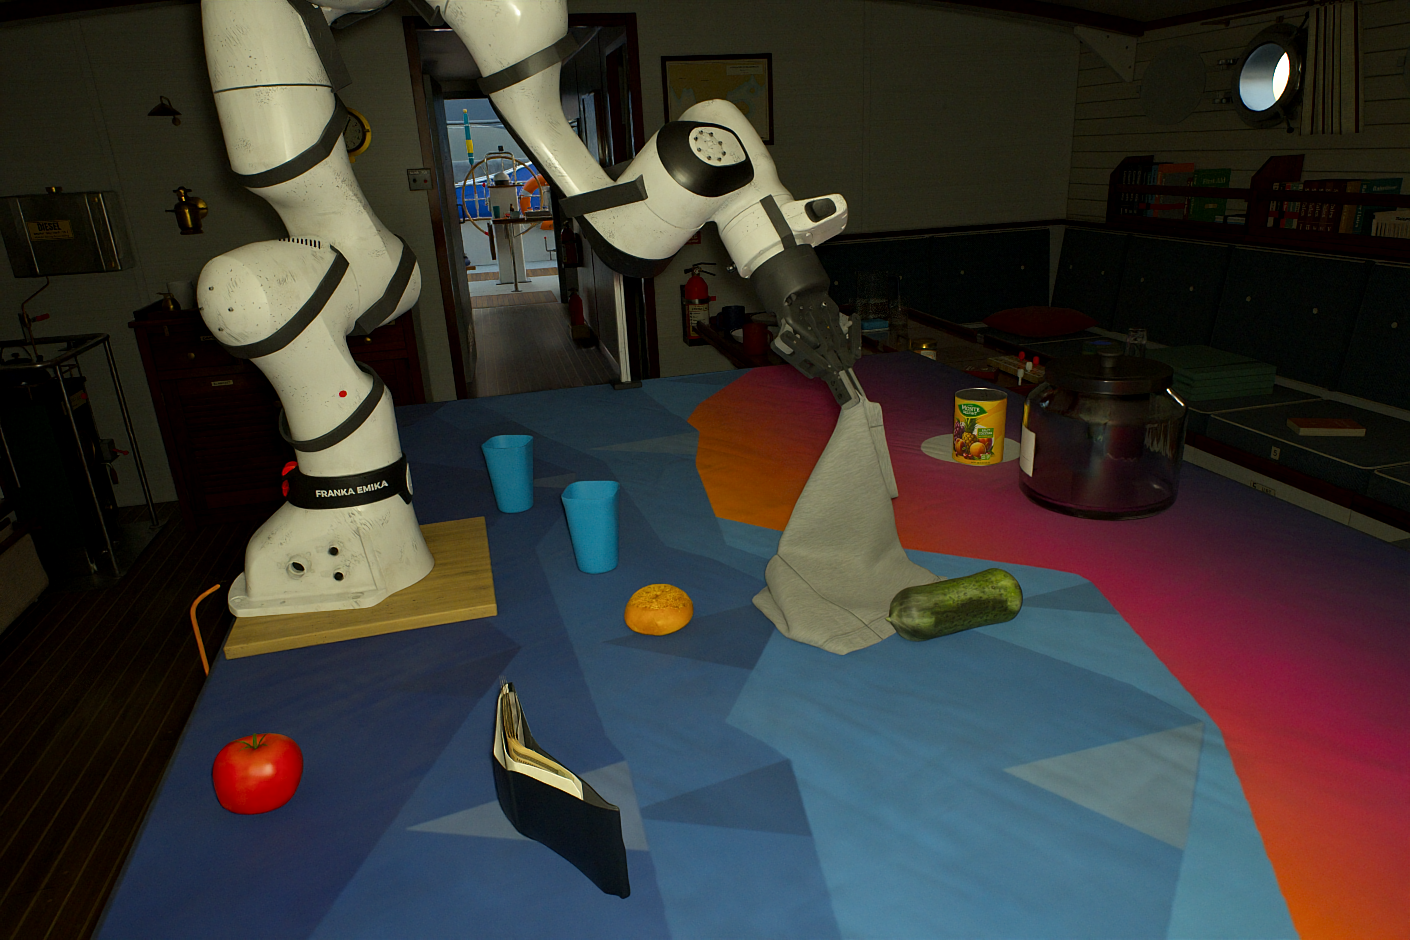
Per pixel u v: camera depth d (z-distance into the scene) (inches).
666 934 23.19
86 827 81.78
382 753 30.84
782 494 51.89
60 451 126.66
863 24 164.10
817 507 39.30
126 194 145.60
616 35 177.29
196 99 143.75
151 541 143.86
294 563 39.71
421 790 28.93
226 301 34.00
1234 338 142.03
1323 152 127.99
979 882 24.32
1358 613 36.55
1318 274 127.86
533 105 36.26
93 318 150.07
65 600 126.00
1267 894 23.50
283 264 35.01
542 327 308.76
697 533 47.20
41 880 75.85
